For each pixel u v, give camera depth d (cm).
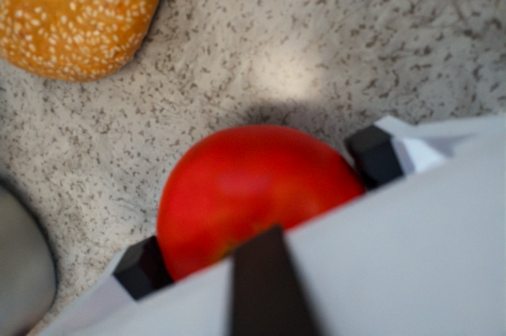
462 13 9.3
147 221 15.2
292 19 10.6
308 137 8.7
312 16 10.4
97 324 5.1
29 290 16.0
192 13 11.4
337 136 11.5
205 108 12.5
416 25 9.7
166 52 12.1
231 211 7.3
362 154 7.6
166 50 12.1
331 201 7.3
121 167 14.6
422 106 10.4
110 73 11.9
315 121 11.5
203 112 12.6
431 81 10.1
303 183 7.4
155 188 14.4
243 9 10.9
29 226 16.4
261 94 11.7
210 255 7.7
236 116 12.2
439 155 6.6
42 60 10.8
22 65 11.3
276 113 11.8
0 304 14.4
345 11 10.1
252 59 11.4
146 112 13.2
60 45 10.4
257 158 7.7
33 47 10.5
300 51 10.8
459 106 10.1
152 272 9.1
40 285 16.7
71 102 14.1
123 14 10.2
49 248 17.3
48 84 14.1
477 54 9.5
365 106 10.9
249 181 7.4
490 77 9.6
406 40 9.9
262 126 9.0
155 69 12.5
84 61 10.9
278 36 10.9
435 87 10.1
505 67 9.5
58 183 16.0
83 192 15.7
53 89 14.1
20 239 15.7
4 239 15.0
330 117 11.3
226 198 7.3
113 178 14.9
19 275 15.4
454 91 10.0
